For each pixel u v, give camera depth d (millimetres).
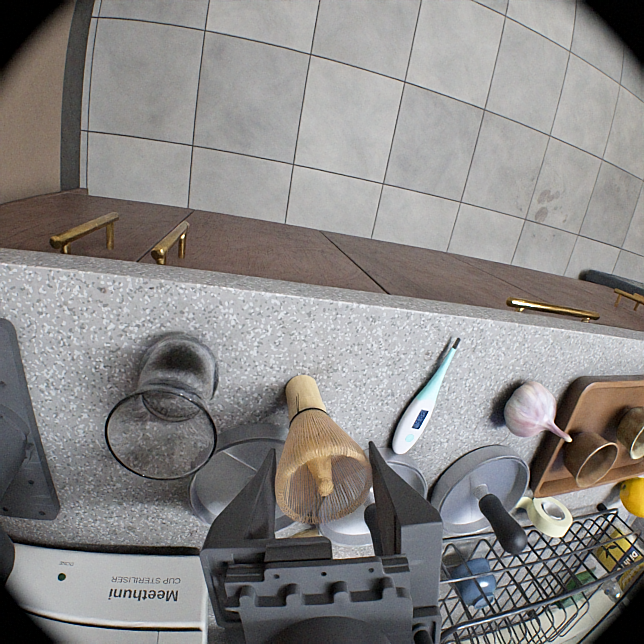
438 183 1169
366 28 947
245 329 280
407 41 980
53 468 293
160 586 310
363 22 939
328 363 308
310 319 288
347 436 223
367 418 341
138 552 353
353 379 320
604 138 1221
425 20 964
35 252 256
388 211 1173
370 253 790
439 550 160
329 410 328
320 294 295
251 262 512
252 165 1036
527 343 347
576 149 1217
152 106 919
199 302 264
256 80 949
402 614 139
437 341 323
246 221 872
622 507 553
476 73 1051
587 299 855
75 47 760
